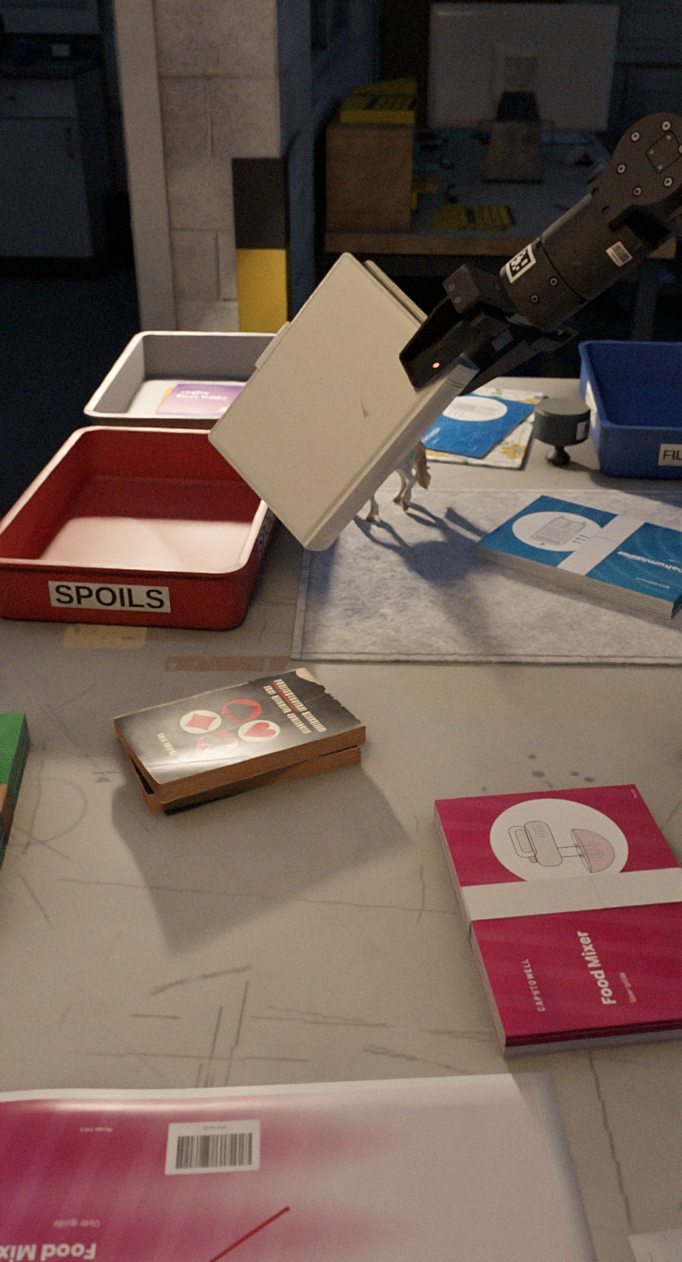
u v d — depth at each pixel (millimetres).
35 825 836
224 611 1054
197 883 786
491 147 2799
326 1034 678
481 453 1419
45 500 1208
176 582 1043
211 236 1861
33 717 951
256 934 746
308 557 1190
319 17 2946
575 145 3085
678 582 1108
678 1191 595
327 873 794
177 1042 673
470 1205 587
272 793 868
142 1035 677
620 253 778
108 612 1066
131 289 5353
